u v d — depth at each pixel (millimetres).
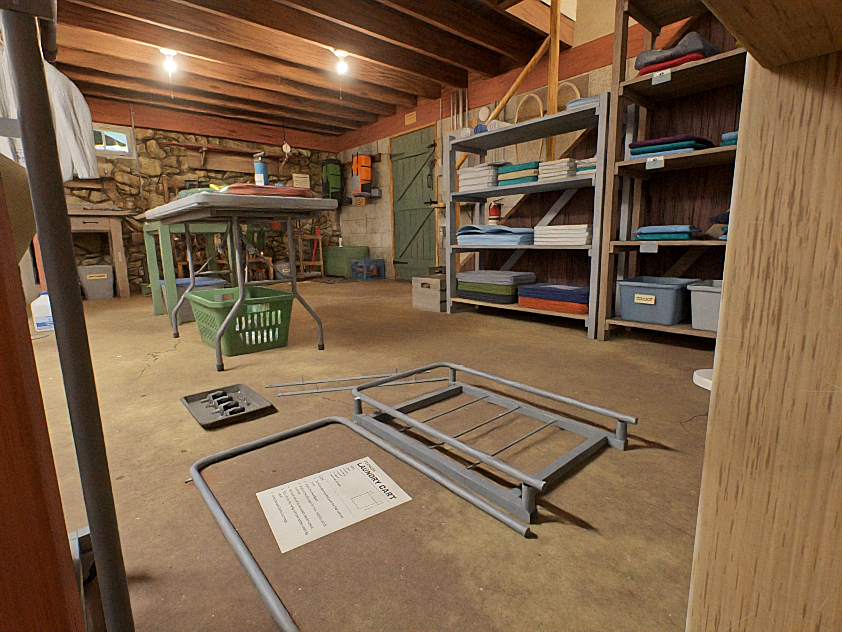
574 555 735
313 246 6169
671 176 2217
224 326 1806
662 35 2934
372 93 4547
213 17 3123
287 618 604
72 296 310
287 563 731
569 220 2684
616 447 1098
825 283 154
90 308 3673
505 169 2576
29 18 280
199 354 2099
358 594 664
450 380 1554
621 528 800
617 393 1475
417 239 5207
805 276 158
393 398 1471
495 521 827
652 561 718
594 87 3333
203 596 666
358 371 1778
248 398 1488
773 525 176
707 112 2064
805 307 159
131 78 4130
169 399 1505
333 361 1931
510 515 844
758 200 166
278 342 2187
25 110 283
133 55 3479
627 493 907
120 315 3284
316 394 1524
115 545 348
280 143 5706
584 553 739
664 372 1685
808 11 117
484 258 3260
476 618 618
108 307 3709
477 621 613
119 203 4638
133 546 779
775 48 140
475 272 2953
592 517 833
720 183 2061
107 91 4334
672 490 914
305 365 1878
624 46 1958
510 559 729
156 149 4799
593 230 2158
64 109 2537
